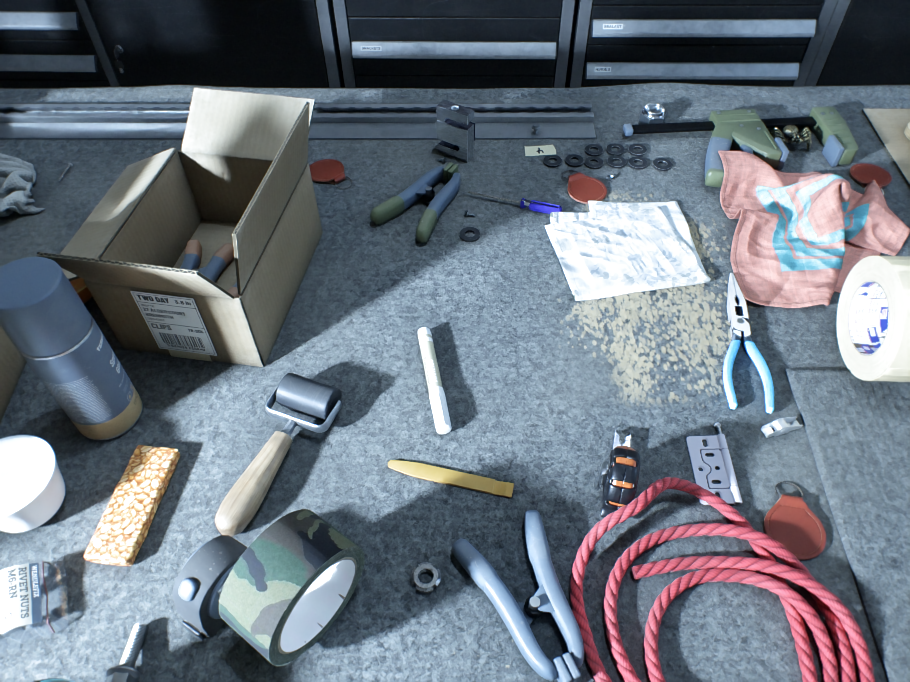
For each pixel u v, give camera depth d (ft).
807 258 2.876
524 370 2.585
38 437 2.421
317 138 3.526
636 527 2.188
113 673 1.863
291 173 2.577
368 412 2.473
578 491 2.269
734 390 2.519
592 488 2.275
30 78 6.896
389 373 2.583
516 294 2.833
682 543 2.154
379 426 2.435
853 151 3.281
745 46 6.449
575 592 2.019
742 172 3.195
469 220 3.126
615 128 3.569
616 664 1.920
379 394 2.522
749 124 3.432
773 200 3.141
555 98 3.752
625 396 2.507
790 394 2.506
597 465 2.329
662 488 2.117
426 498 2.258
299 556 1.774
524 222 3.114
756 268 2.900
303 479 2.306
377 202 3.212
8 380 2.512
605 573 2.096
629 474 2.067
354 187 3.284
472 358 2.624
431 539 2.169
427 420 2.449
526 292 2.839
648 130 3.465
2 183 3.288
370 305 2.802
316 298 2.829
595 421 2.440
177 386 2.554
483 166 3.377
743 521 2.160
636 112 3.659
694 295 2.819
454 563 2.120
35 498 2.061
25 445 2.211
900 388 2.497
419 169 3.367
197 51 6.632
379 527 2.196
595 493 2.264
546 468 2.324
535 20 6.318
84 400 2.232
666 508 2.228
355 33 6.455
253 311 2.437
